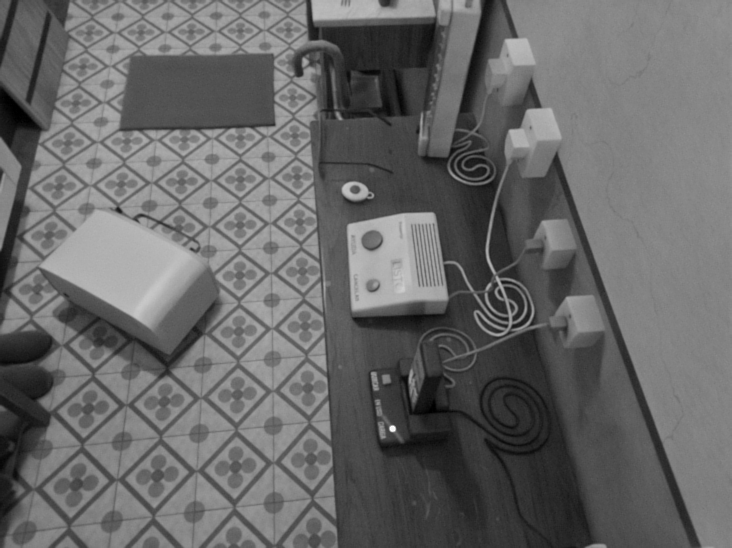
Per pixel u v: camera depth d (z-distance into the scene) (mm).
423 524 773
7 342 1672
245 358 1735
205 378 1699
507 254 998
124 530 1489
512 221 1027
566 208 807
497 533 772
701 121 525
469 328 922
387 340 905
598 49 697
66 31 2432
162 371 1705
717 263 516
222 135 2185
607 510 755
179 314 1633
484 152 1166
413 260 922
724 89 495
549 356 903
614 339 702
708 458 548
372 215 1029
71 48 2383
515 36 962
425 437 800
